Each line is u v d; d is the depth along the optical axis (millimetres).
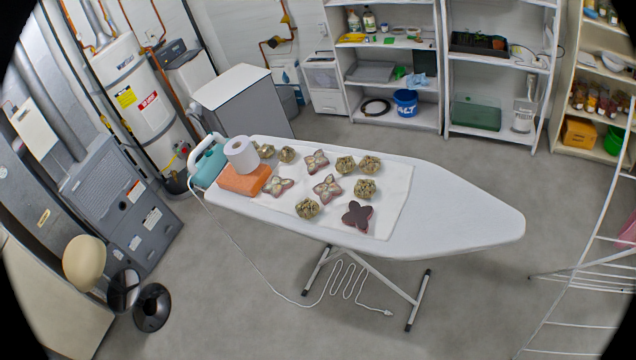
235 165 1043
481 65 1981
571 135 1670
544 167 1785
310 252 1840
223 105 1645
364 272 1660
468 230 752
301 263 1798
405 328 1347
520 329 1144
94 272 1182
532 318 1156
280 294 1670
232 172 1097
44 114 1165
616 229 1236
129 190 1753
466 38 1661
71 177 1365
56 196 1566
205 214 2284
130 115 1868
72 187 1338
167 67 2244
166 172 2299
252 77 1761
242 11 2567
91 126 1587
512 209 750
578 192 1546
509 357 1063
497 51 1554
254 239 2007
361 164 966
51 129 1198
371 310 1487
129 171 1736
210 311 1671
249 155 1034
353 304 1537
